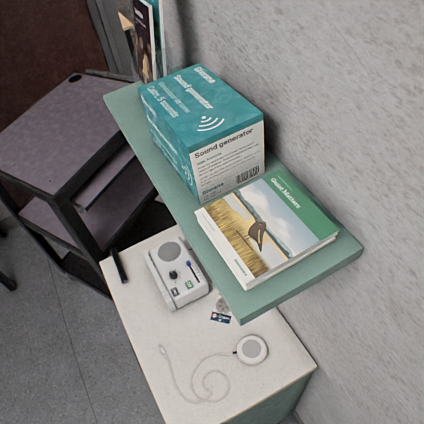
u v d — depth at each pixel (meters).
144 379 1.787
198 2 0.609
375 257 0.475
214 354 0.976
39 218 1.653
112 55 1.940
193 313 1.063
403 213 0.385
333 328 0.720
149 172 0.638
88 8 1.706
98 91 1.544
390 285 0.468
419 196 0.351
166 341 1.019
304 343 0.954
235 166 0.553
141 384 1.772
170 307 1.037
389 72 0.315
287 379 0.909
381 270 0.474
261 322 1.017
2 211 2.446
